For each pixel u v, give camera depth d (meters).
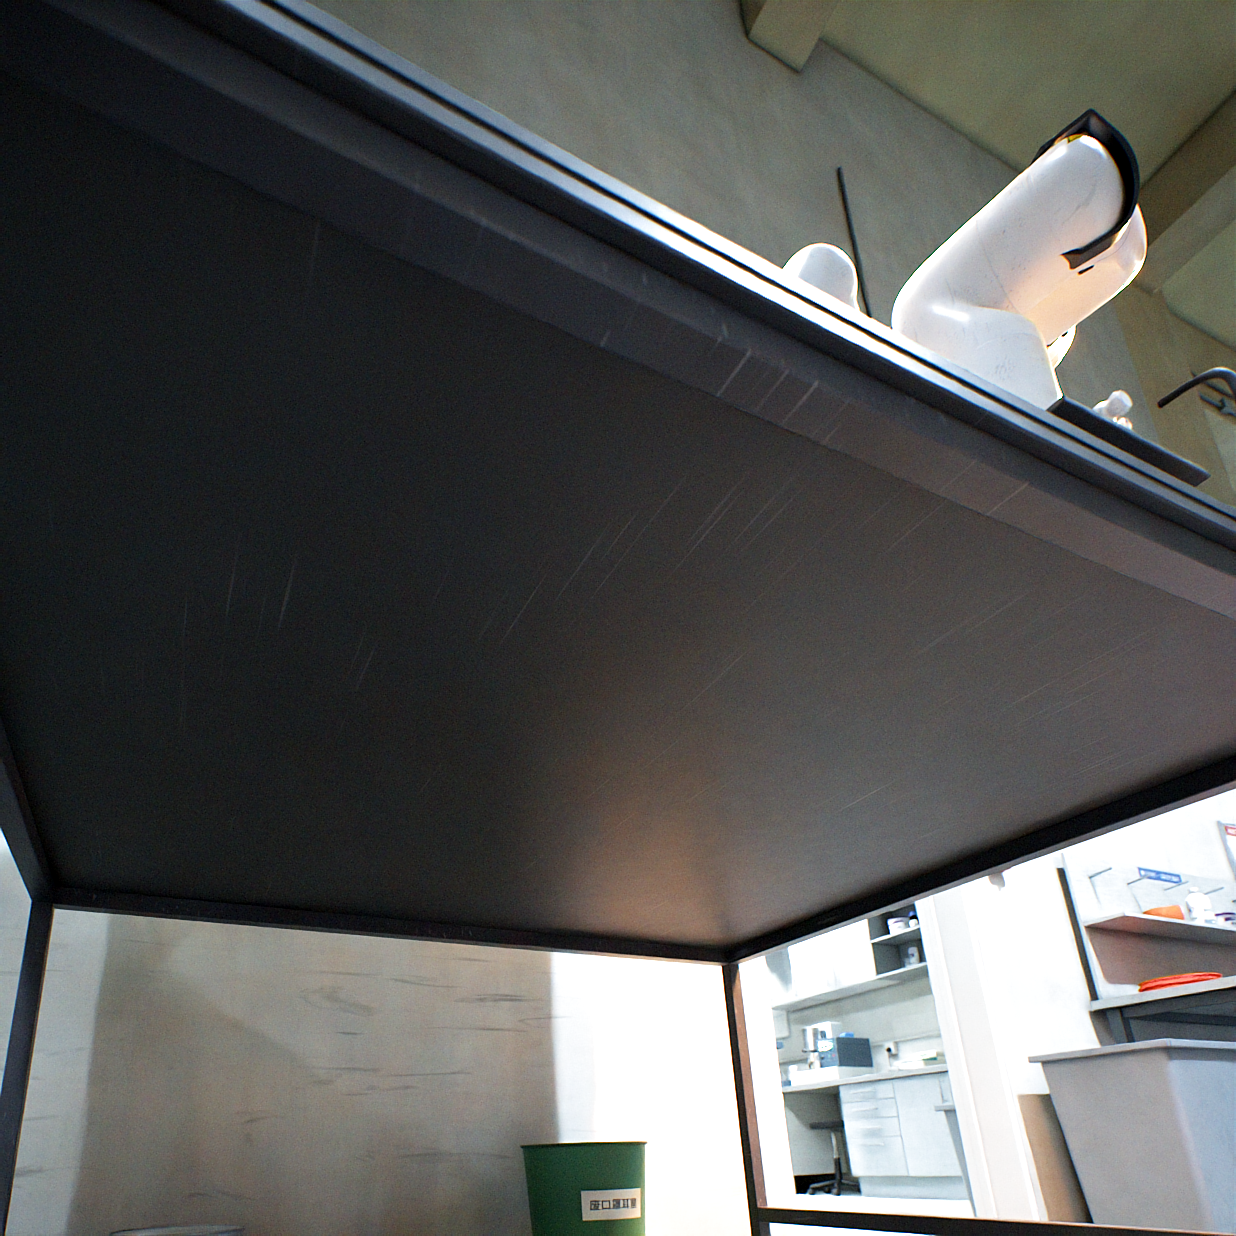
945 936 2.973
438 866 1.251
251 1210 1.683
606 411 0.498
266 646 0.712
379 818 1.072
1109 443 0.593
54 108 0.354
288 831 1.104
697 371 0.443
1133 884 3.297
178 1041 1.724
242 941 1.841
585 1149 1.686
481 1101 1.957
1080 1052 2.537
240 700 0.792
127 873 1.238
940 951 2.973
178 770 0.926
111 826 1.069
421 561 0.617
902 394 0.490
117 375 0.467
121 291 0.424
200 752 0.888
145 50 0.315
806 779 0.998
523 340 0.454
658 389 0.485
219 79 0.326
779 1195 2.220
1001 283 0.701
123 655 0.717
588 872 1.298
